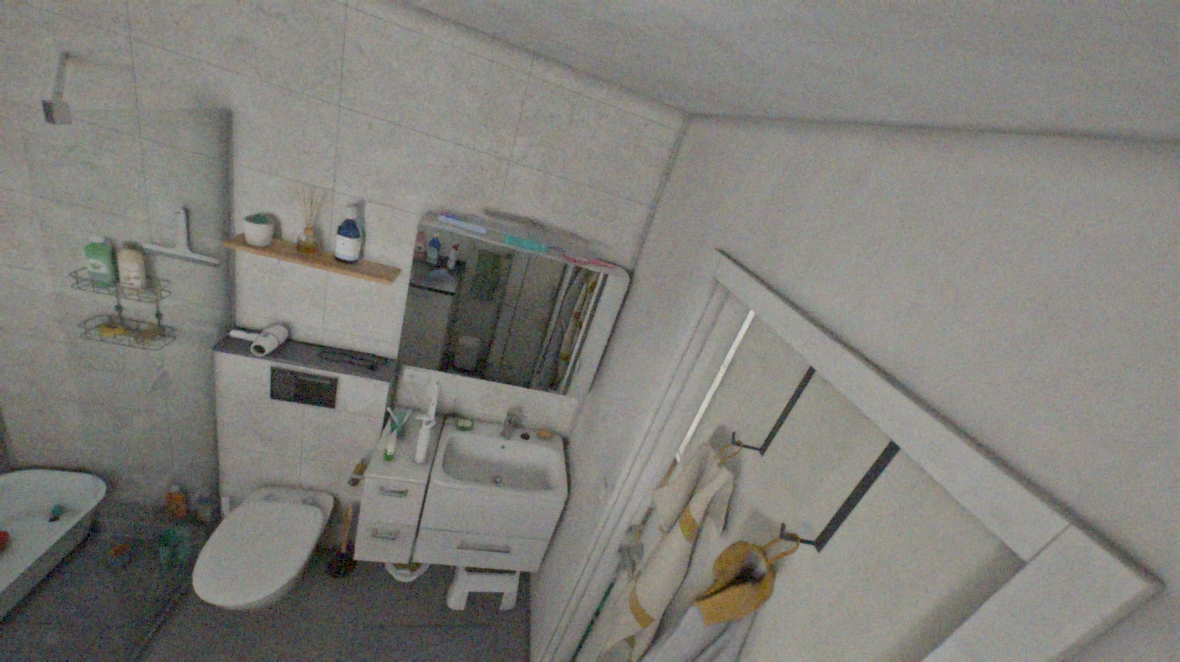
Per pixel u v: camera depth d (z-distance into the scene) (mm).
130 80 1431
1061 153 517
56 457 2009
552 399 2220
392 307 1892
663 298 1551
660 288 1598
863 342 719
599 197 1794
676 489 1120
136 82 1435
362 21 1438
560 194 1768
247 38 1420
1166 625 372
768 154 1114
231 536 1753
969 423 545
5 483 1905
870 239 751
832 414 880
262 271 1755
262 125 1532
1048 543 435
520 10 905
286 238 1710
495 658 2082
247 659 1799
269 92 1492
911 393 623
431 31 1474
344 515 2194
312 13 1413
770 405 1079
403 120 1580
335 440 1985
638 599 1204
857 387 681
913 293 654
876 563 711
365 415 1946
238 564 1673
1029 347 504
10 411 1883
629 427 1584
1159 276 420
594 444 1920
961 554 597
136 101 1457
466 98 1575
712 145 1446
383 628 2036
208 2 1369
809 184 936
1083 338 462
